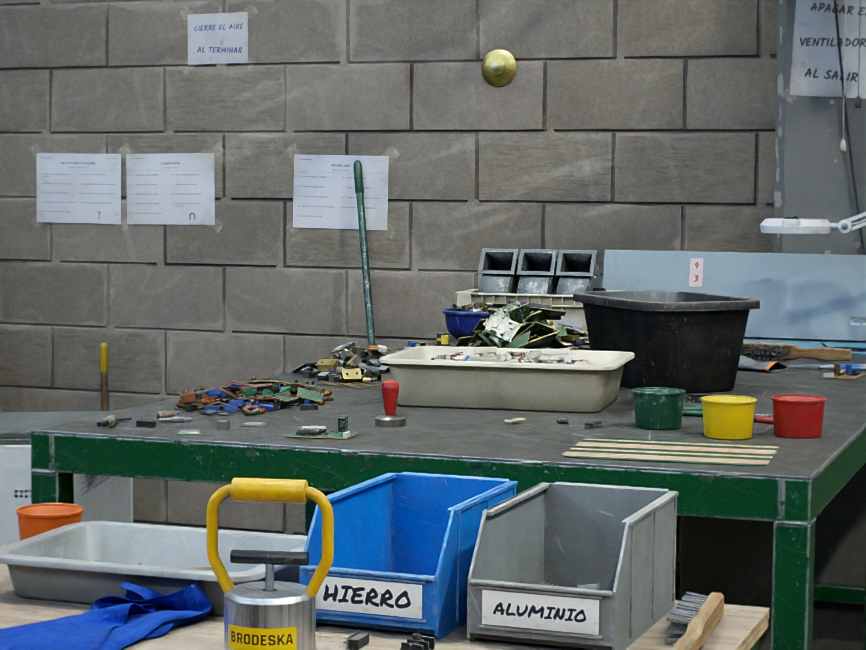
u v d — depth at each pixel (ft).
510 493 6.663
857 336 15.423
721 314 11.481
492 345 12.144
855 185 15.478
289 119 18.029
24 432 12.979
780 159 15.773
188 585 6.344
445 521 6.818
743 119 16.508
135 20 18.534
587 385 10.434
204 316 18.485
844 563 15.774
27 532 7.180
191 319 18.538
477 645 5.974
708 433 9.472
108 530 7.142
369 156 17.753
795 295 15.641
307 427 9.500
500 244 17.371
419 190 17.614
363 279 17.458
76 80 18.812
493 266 16.176
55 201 18.970
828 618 15.852
